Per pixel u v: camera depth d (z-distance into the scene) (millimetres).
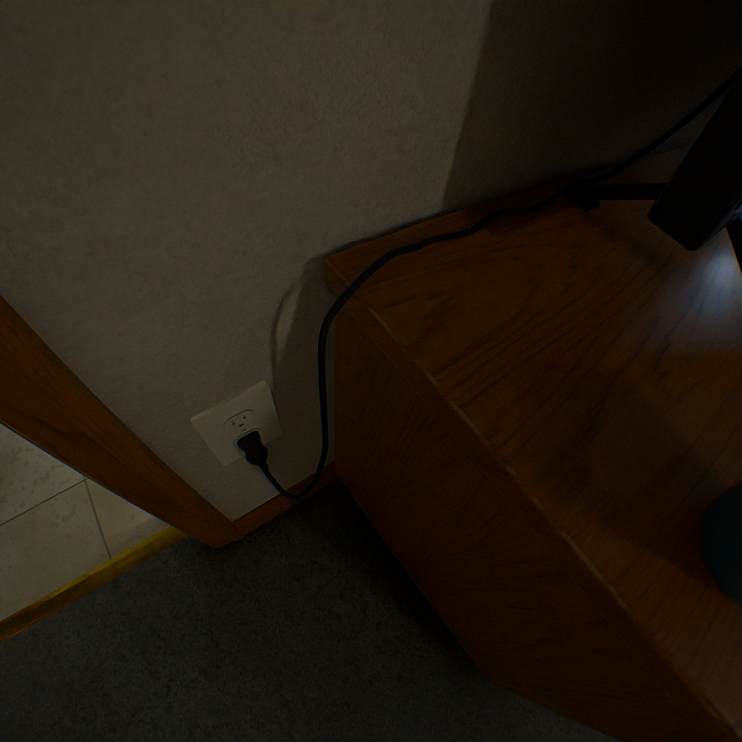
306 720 514
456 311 255
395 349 242
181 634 558
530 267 291
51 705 465
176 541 640
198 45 138
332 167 234
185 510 444
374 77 199
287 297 302
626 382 239
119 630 544
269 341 329
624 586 168
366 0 162
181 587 599
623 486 198
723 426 229
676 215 200
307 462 610
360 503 630
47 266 165
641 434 218
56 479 662
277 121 188
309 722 513
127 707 485
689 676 146
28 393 196
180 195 187
